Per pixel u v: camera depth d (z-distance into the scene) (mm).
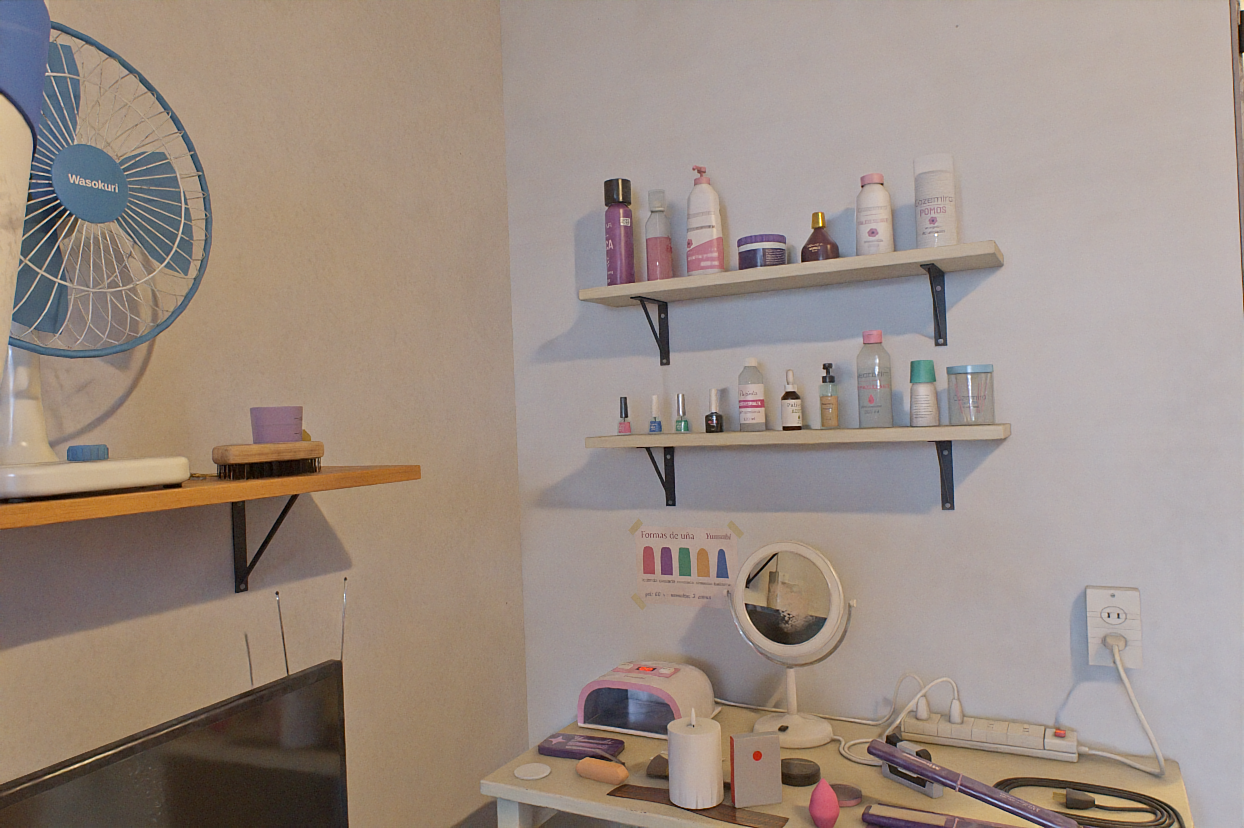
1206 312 1291
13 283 105
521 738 1838
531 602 1854
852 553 1537
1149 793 1193
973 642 1446
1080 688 1373
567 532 1810
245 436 1266
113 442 1094
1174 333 1310
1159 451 1320
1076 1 1365
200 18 1228
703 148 1659
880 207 1419
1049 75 1384
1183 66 1300
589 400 1782
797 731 1421
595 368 1774
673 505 1693
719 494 1652
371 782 1457
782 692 1599
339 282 1438
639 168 1723
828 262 1401
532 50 1836
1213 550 1290
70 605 1041
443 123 1691
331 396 1413
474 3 1794
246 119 1289
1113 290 1346
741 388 1530
